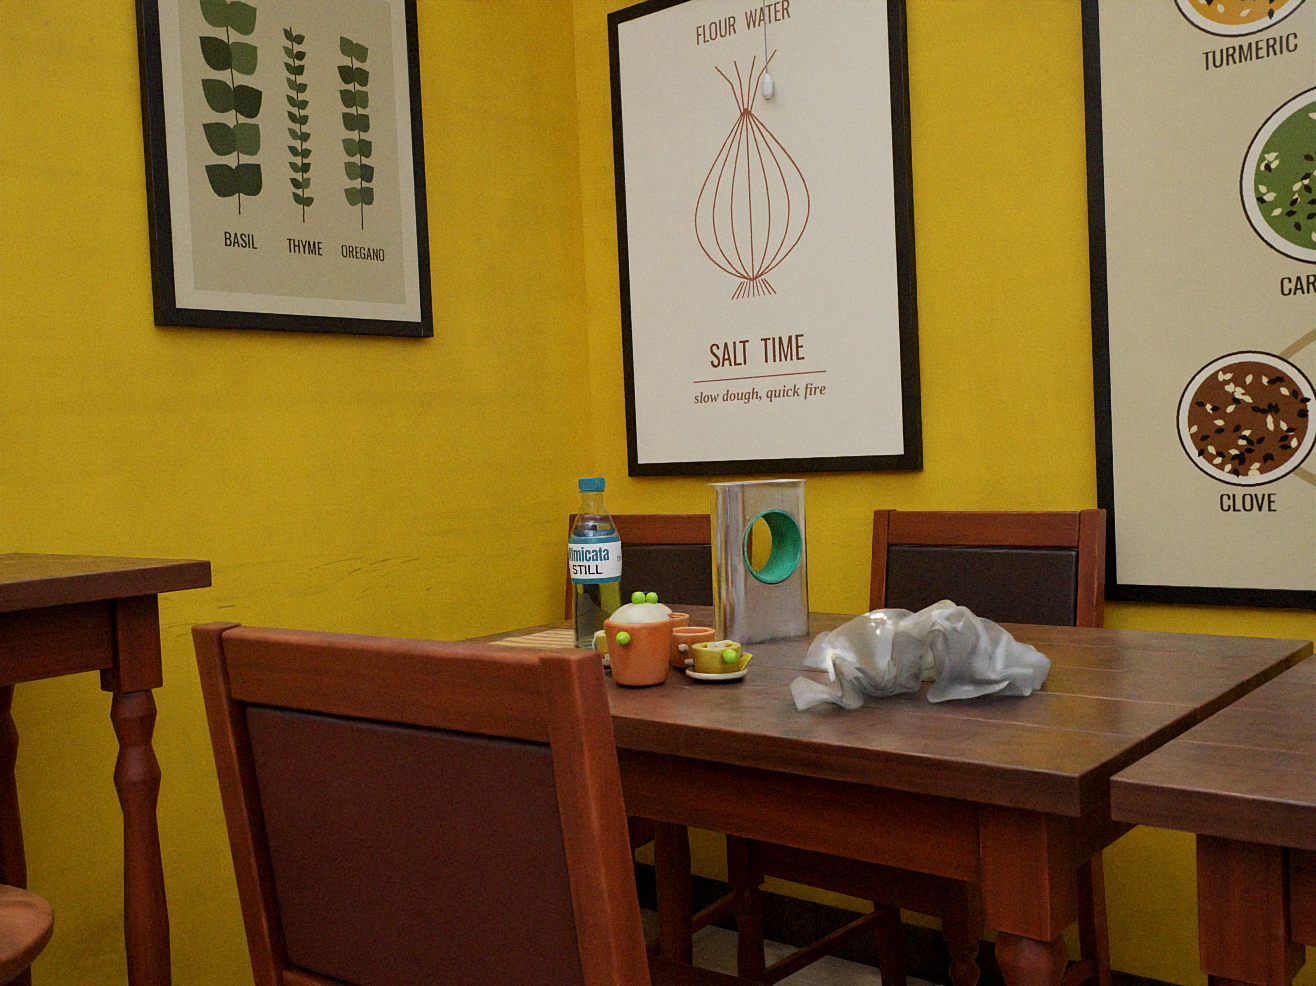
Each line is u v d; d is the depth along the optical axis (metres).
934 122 2.286
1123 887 2.148
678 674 1.417
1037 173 2.171
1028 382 2.203
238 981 2.169
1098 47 2.070
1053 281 2.164
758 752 1.116
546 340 2.747
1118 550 2.099
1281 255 1.918
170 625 2.082
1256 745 0.995
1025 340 2.202
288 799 1.053
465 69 2.579
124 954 2.017
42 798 1.922
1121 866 2.148
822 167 2.414
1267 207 1.926
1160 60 2.012
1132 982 2.141
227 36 2.148
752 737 1.119
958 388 2.286
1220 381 1.983
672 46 2.624
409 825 0.967
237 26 2.163
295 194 2.247
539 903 0.899
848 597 2.457
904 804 1.091
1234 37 1.942
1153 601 2.065
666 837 1.960
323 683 0.987
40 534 1.924
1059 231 2.153
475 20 2.601
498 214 2.644
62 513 1.950
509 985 0.934
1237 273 1.958
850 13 2.357
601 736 0.842
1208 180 1.977
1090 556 2.031
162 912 1.533
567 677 0.827
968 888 1.724
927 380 2.324
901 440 2.341
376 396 2.402
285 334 2.253
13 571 1.493
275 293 2.214
